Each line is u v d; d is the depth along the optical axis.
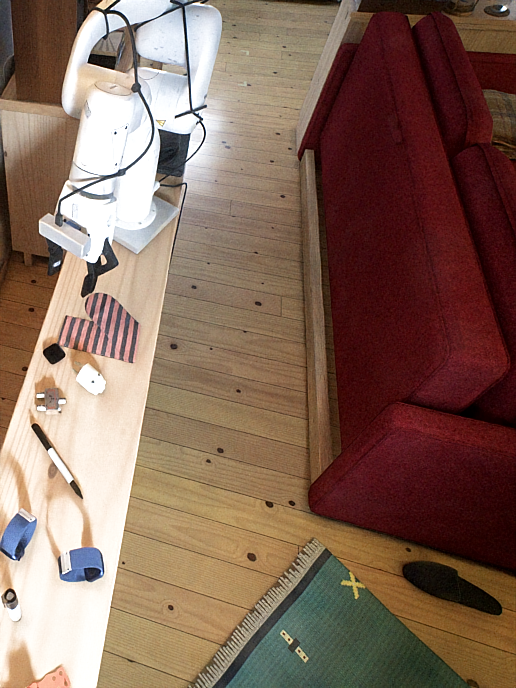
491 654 1.506
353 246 1.878
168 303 2.316
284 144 2.968
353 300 1.779
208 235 2.559
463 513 1.449
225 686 1.475
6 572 0.781
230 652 1.528
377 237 1.685
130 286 1.105
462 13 2.255
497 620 1.554
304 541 1.701
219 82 3.391
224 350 2.156
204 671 1.503
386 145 1.764
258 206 2.668
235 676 1.488
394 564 1.651
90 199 0.767
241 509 1.771
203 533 1.730
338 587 1.612
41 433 0.901
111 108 0.688
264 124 3.092
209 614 1.589
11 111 1.877
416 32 2.101
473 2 2.252
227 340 2.185
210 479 1.837
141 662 1.523
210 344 2.177
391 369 1.429
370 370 1.551
